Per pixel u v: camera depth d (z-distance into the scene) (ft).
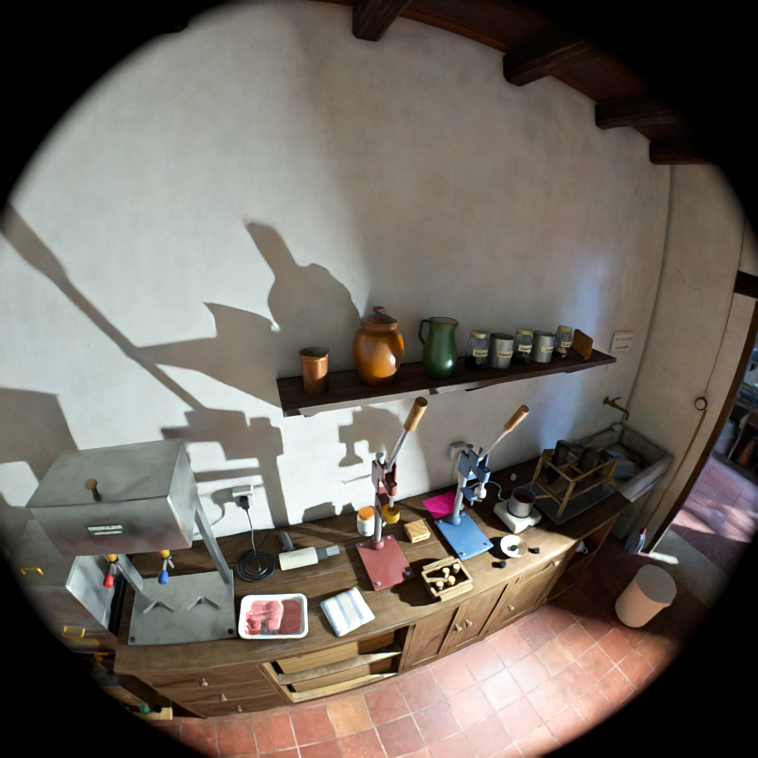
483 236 3.753
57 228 2.112
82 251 2.315
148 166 2.262
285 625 3.028
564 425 6.024
